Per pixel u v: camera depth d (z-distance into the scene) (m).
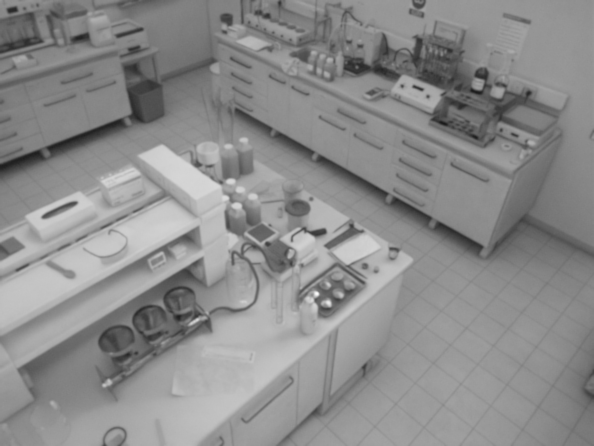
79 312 2.040
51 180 4.608
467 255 3.982
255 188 3.121
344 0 4.617
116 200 2.238
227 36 4.959
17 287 1.886
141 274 2.202
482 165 3.528
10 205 4.330
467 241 4.104
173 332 2.301
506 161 3.404
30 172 4.693
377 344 3.033
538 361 3.262
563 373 3.200
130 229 2.139
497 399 3.054
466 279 3.788
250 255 2.683
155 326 2.112
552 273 3.854
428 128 3.711
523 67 3.729
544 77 3.655
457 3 3.869
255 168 3.285
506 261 3.941
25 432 1.941
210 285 2.511
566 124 3.694
